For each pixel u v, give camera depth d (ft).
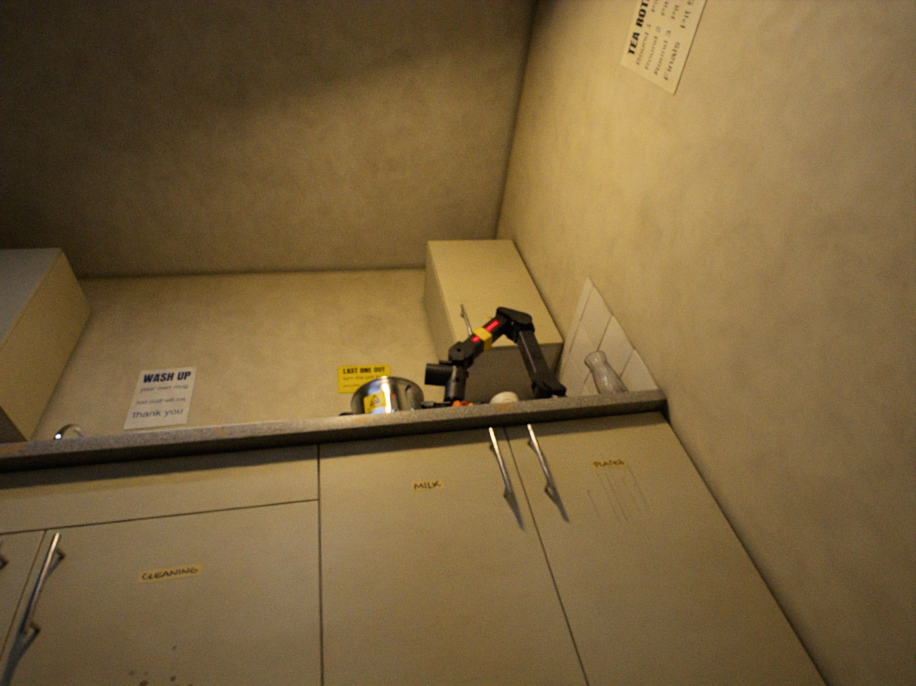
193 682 2.570
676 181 3.983
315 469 3.569
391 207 7.962
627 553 3.371
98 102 6.148
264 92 6.471
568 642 2.925
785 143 2.978
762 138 3.139
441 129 7.276
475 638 2.886
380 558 3.162
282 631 2.796
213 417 6.106
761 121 3.136
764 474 3.303
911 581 2.424
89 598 2.793
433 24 6.334
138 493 3.280
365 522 3.325
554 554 3.311
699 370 3.870
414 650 2.805
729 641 3.022
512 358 6.222
